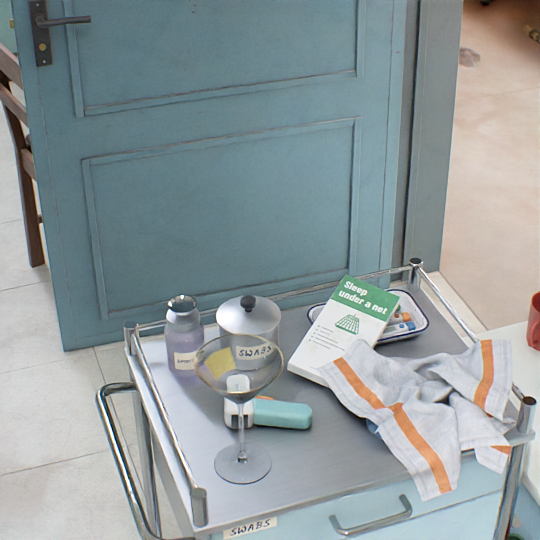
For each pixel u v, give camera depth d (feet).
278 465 4.669
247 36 8.501
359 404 4.895
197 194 9.206
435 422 4.733
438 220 10.412
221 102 8.771
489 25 16.451
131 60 8.314
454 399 4.837
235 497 4.509
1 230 11.528
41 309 10.314
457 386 4.819
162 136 8.784
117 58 8.268
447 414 4.752
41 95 8.245
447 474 4.668
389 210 9.929
